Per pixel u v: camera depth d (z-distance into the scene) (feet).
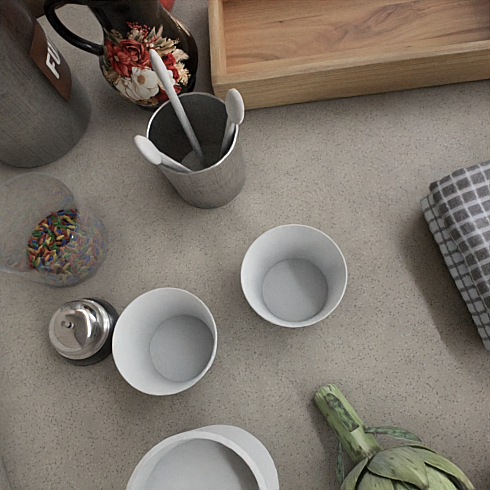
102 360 1.447
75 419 1.411
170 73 1.512
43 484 1.366
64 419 1.415
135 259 1.542
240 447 0.907
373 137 1.569
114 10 1.278
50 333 1.368
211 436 0.916
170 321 1.452
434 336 1.358
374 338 1.376
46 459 1.386
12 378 1.472
